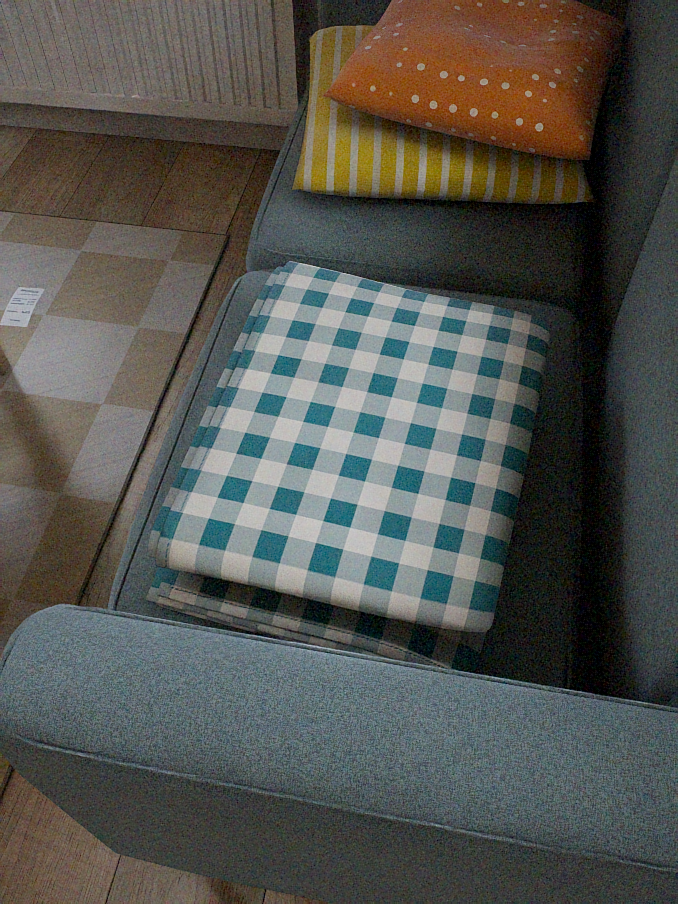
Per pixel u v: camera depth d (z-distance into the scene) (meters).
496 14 1.086
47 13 1.665
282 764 0.541
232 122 1.909
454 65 0.988
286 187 1.173
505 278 1.069
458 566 0.685
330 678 0.572
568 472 0.877
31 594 1.255
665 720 0.554
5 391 1.501
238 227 1.780
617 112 1.107
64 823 1.063
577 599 0.809
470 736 0.544
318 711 0.556
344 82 1.010
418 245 1.088
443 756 0.537
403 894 0.692
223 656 0.585
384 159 1.056
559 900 0.586
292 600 0.737
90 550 1.300
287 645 0.605
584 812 0.518
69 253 1.729
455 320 0.847
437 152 1.059
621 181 1.045
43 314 1.620
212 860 0.746
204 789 0.553
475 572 0.683
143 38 1.672
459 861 0.553
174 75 1.733
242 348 0.841
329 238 1.103
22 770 0.600
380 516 0.713
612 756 0.535
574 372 0.971
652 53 0.962
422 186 1.071
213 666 0.578
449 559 0.689
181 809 0.584
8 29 1.716
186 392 0.974
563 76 0.986
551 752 0.537
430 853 0.552
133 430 1.442
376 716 0.553
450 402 0.783
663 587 0.631
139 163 1.927
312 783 0.537
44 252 1.732
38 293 1.653
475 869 0.557
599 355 1.148
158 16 1.628
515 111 0.968
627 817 0.515
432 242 1.089
